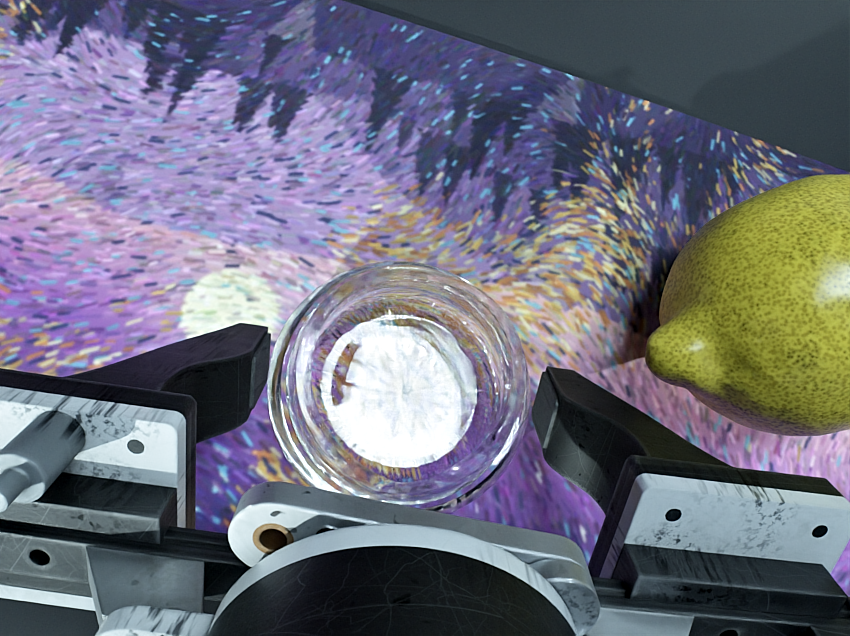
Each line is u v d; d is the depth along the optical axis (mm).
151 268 194
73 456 98
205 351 150
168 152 207
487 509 186
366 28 232
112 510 97
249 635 69
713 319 161
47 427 94
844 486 204
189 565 97
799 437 207
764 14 268
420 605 67
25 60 210
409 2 243
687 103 247
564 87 236
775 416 162
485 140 224
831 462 206
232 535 86
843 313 145
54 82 209
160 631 82
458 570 74
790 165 240
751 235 161
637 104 239
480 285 207
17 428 100
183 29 222
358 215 209
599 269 215
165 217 200
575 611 86
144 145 206
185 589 92
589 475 157
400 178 215
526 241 215
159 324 189
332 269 202
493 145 224
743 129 247
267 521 85
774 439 205
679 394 205
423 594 69
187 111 212
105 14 219
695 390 168
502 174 221
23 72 208
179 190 203
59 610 166
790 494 109
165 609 85
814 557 112
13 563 98
